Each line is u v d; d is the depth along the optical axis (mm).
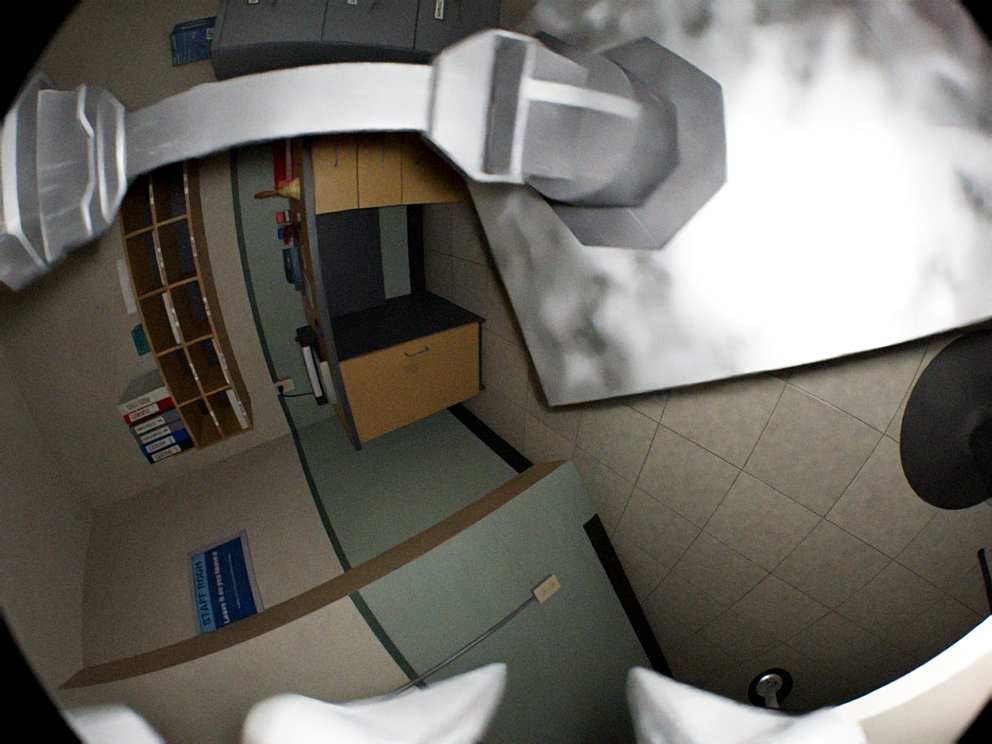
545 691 939
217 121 97
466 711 53
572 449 1363
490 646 928
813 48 98
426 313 1585
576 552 1245
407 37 706
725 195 207
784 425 682
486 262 1415
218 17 291
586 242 315
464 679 66
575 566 1219
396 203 1015
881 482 473
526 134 175
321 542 1106
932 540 324
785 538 718
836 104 110
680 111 196
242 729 363
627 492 1189
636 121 168
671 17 160
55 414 501
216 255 1050
